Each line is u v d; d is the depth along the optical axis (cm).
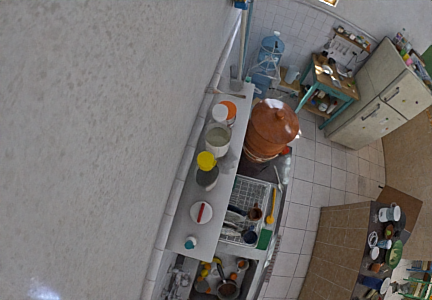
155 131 28.0
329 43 138.6
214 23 41.2
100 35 10.0
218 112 34.3
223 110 34.5
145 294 36.0
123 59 14.4
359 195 186.6
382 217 91.3
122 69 14.9
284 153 111.2
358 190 189.3
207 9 31.6
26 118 6.2
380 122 129.2
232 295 93.5
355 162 204.4
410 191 129.7
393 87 85.5
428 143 104.1
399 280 118.1
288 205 186.1
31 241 6.8
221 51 64.9
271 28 153.2
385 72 94.0
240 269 95.7
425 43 50.2
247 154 88.0
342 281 94.6
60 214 10.4
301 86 209.6
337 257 118.4
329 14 106.3
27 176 6.9
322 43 143.3
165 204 45.1
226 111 34.4
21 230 5.9
